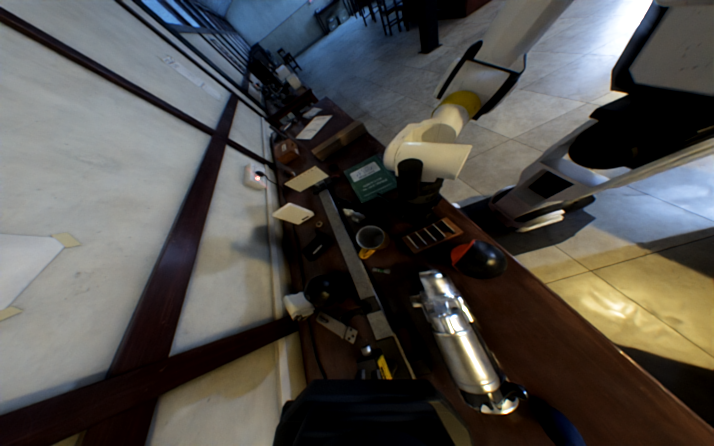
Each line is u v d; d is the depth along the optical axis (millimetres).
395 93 2497
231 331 409
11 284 244
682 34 171
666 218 829
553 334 306
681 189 855
